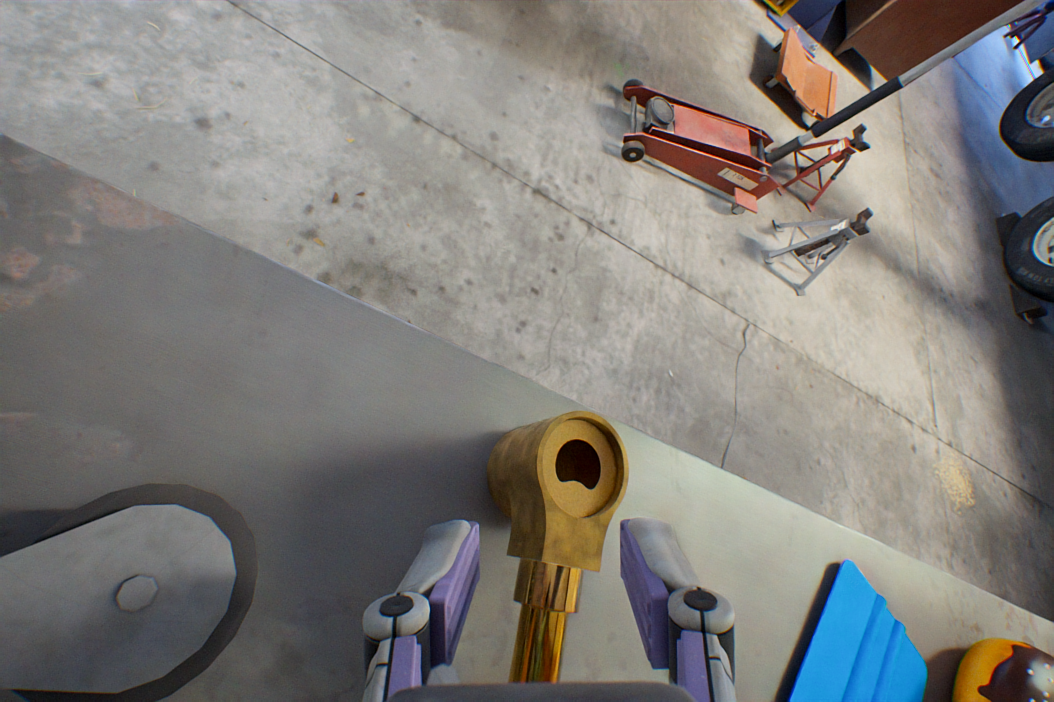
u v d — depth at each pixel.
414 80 1.275
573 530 0.158
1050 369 2.808
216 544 0.131
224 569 0.130
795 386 1.651
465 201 1.239
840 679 0.241
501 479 0.180
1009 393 2.447
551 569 0.154
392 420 0.181
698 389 1.432
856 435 1.733
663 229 1.568
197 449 0.151
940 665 0.288
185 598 0.125
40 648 0.111
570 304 1.300
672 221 1.601
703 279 1.589
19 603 0.111
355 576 0.161
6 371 0.136
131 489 0.128
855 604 0.262
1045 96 3.194
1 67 0.858
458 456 0.189
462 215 1.222
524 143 1.393
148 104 0.954
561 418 0.168
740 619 0.229
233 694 0.138
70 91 0.898
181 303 0.160
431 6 1.379
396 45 1.280
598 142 1.543
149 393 0.150
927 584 0.304
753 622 0.232
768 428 1.526
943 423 2.048
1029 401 2.534
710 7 2.155
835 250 1.657
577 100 1.555
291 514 0.158
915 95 3.097
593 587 0.199
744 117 2.015
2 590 0.110
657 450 0.235
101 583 0.118
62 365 0.142
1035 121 3.184
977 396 2.270
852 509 1.603
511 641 0.178
